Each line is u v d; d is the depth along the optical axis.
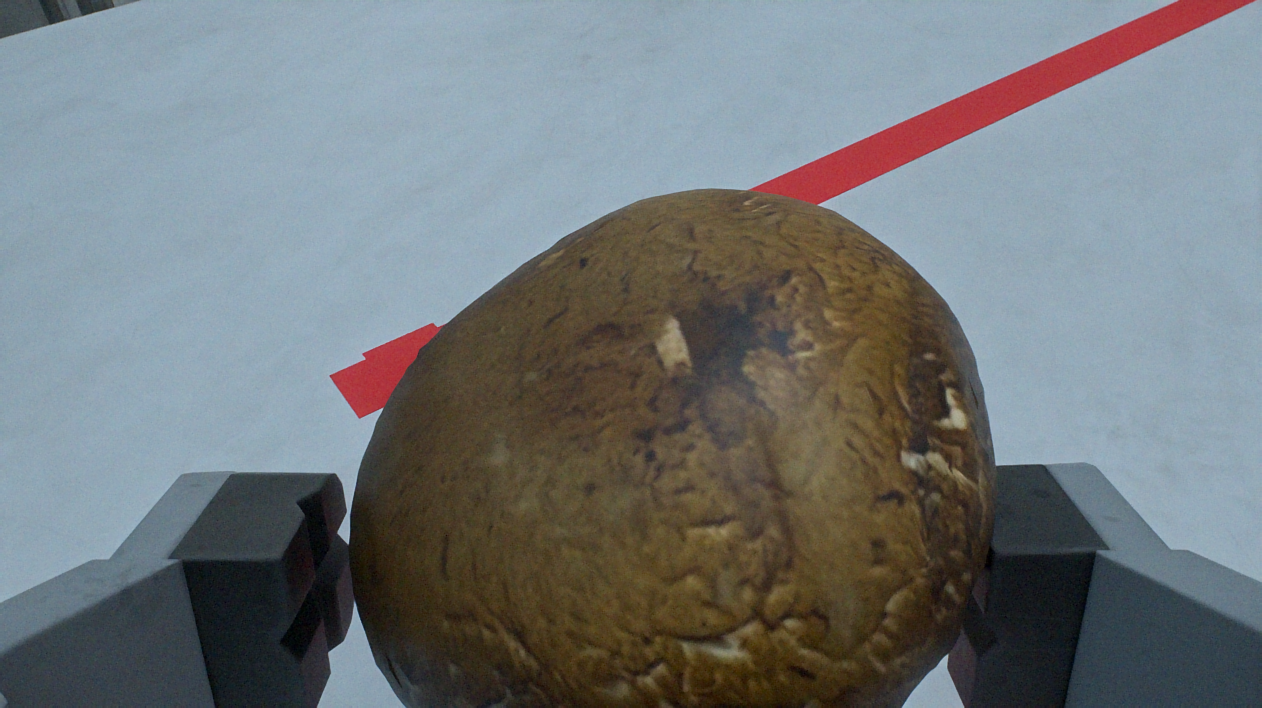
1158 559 0.077
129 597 0.076
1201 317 0.213
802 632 0.067
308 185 0.298
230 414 0.216
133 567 0.079
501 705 0.073
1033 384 0.201
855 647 0.068
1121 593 0.077
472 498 0.075
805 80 0.325
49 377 0.233
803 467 0.068
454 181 0.292
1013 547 0.080
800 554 0.067
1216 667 0.071
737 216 0.083
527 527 0.071
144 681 0.079
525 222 0.269
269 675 0.085
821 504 0.067
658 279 0.079
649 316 0.077
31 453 0.212
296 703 0.086
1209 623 0.071
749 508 0.067
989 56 0.327
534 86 0.340
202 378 0.228
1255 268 0.225
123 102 0.363
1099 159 0.269
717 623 0.066
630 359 0.075
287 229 0.278
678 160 0.289
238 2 0.444
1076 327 0.214
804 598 0.067
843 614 0.067
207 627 0.083
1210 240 0.235
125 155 0.327
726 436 0.069
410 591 0.076
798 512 0.067
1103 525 0.082
